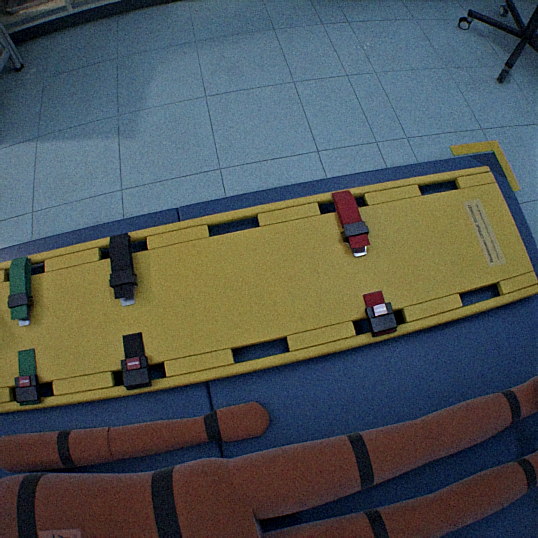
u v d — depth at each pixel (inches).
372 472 31.34
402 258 41.72
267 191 46.24
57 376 36.74
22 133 50.81
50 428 36.47
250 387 38.69
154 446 33.83
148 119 51.31
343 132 50.86
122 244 40.16
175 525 27.70
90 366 37.25
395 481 35.46
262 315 39.43
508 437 36.69
